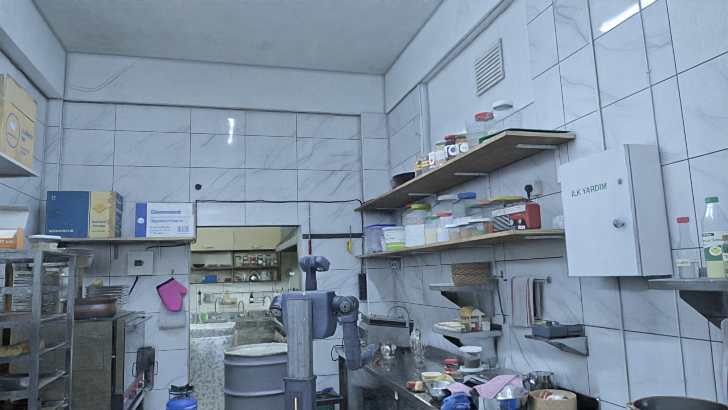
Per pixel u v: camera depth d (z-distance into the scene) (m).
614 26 1.982
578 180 1.954
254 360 3.939
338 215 4.517
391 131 4.619
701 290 1.513
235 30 3.808
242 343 7.056
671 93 1.725
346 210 4.545
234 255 7.838
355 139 4.671
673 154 1.718
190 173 4.218
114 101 4.094
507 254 2.733
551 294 2.363
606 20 2.024
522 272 2.595
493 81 2.956
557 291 2.321
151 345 3.943
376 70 4.670
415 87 4.046
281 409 3.961
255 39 3.967
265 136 4.441
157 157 4.164
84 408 2.918
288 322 2.750
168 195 4.144
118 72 4.127
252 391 3.905
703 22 1.604
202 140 4.285
